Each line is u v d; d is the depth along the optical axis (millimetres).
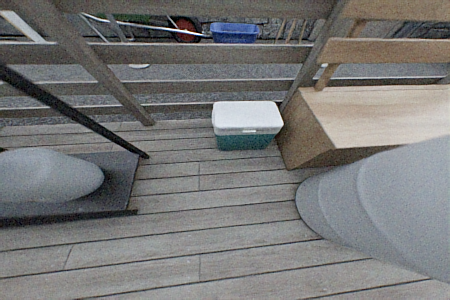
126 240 678
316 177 716
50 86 749
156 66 1572
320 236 721
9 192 434
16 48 573
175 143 1004
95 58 607
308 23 2008
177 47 623
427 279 649
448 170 258
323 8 538
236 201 800
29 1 418
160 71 1519
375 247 400
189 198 799
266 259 660
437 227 258
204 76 1501
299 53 698
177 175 871
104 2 471
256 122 705
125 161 794
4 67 324
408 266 359
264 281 617
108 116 1123
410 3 424
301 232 728
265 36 2120
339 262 673
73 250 648
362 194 396
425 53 565
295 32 2099
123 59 651
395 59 576
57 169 508
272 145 1030
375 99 679
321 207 559
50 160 503
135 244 671
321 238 728
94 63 604
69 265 619
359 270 652
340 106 638
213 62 703
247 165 930
